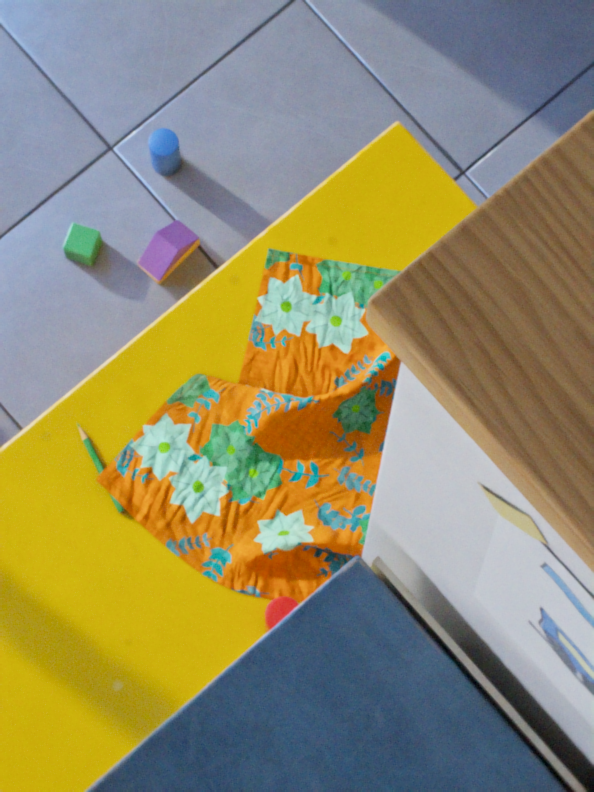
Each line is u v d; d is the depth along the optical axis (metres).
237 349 2.467
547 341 0.822
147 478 2.430
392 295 0.826
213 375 2.459
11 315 2.953
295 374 2.459
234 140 3.013
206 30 3.050
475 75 3.037
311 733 1.180
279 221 2.503
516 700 1.244
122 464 2.433
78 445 2.440
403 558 1.228
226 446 2.435
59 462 2.435
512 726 1.200
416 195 2.510
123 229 2.982
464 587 1.135
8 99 3.025
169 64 3.038
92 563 2.409
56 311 2.954
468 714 1.183
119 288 2.962
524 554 0.956
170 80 3.033
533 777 1.175
